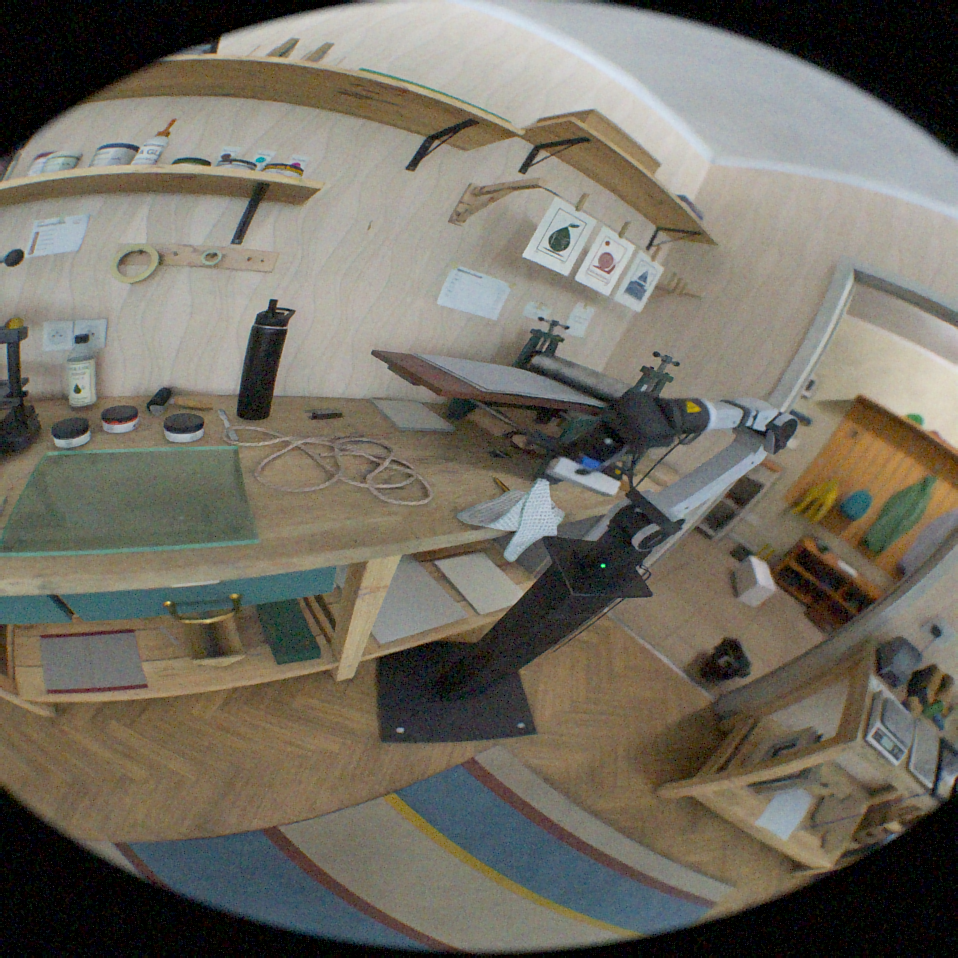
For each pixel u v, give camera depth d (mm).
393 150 493
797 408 2323
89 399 501
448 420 1037
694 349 1168
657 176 809
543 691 1085
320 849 315
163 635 664
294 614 850
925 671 422
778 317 906
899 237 428
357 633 726
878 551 1792
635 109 510
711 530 2684
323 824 410
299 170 376
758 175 693
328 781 568
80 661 450
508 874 316
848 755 522
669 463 1304
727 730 937
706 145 683
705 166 814
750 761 633
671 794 614
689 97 369
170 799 295
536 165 658
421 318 922
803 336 860
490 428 1077
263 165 376
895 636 614
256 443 608
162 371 642
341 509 529
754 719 869
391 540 500
